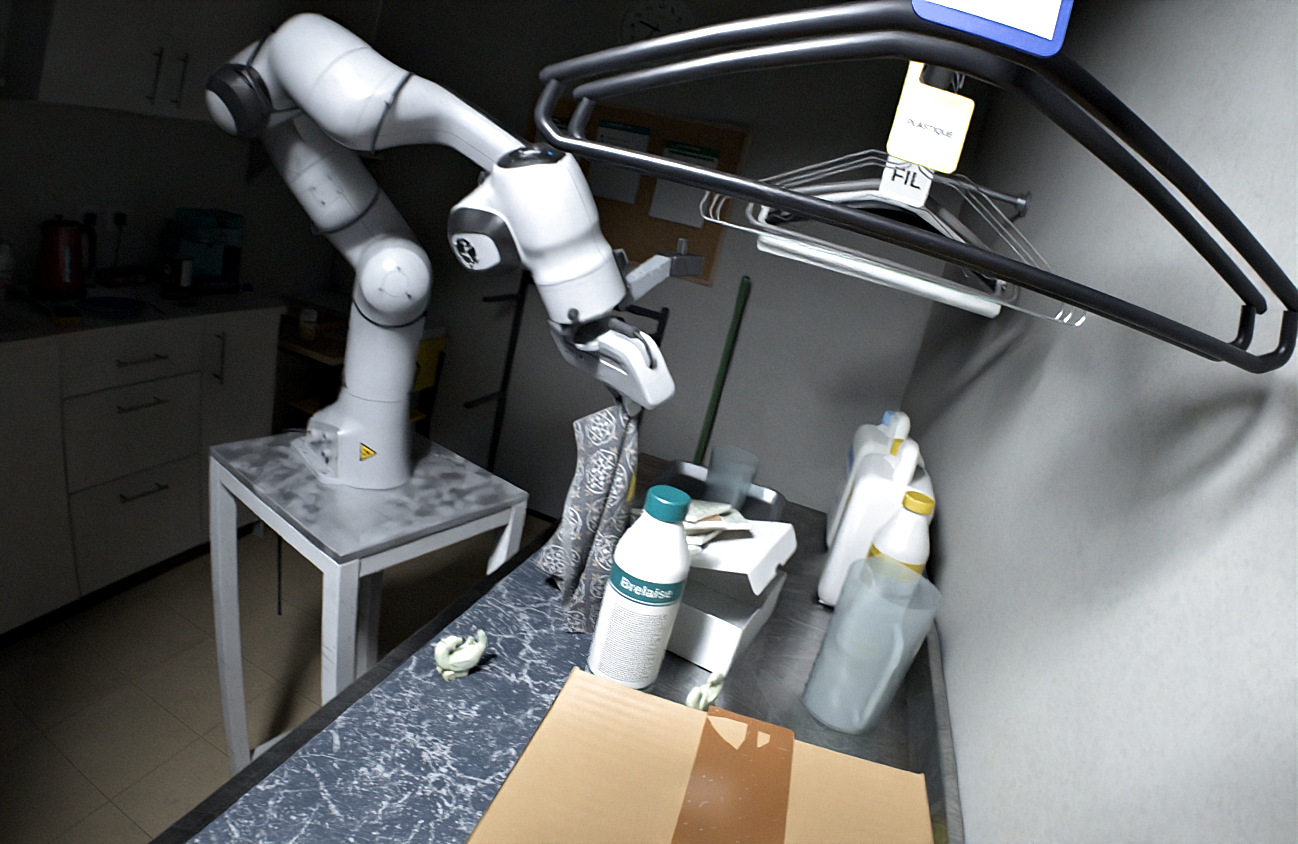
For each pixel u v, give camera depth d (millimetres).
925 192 830
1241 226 253
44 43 1221
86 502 1550
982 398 1152
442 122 740
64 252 1543
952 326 1729
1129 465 510
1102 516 534
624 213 2561
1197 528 377
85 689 1407
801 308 2453
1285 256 334
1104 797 367
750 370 2558
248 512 2216
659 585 697
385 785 546
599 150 340
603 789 277
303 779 522
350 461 999
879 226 308
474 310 2853
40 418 1357
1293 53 330
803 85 2276
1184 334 273
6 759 1101
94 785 1168
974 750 632
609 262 693
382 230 963
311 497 942
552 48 2512
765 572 844
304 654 1849
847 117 2257
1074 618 523
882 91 2199
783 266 2440
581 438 844
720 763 307
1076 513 595
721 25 308
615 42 2436
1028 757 505
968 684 732
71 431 1458
